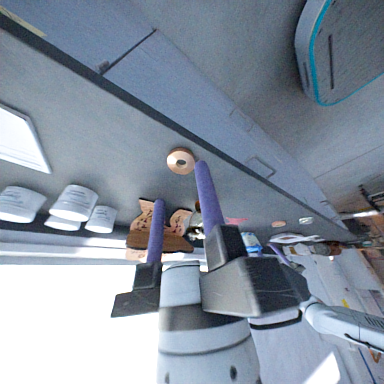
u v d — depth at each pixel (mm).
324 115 955
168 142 232
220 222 80
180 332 63
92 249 524
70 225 392
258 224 655
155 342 618
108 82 175
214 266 65
